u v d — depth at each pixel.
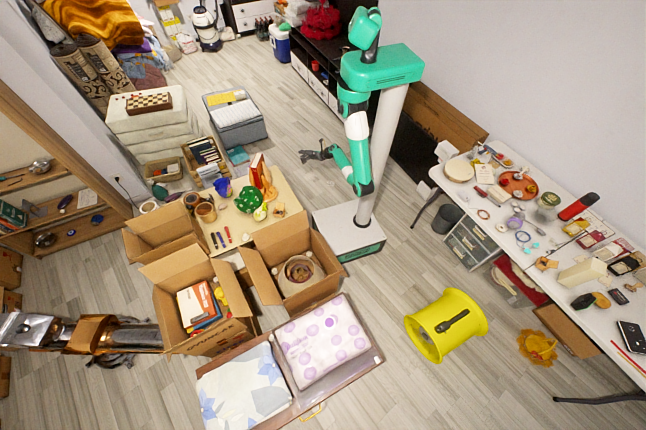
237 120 2.812
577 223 1.535
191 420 1.691
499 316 2.059
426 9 2.206
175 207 1.411
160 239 1.511
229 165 2.906
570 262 1.506
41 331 1.512
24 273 2.213
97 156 2.123
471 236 2.201
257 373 1.266
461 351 1.922
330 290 1.699
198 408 1.726
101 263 2.268
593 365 1.881
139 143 2.684
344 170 1.479
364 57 1.005
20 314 1.506
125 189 2.464
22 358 1.873
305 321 1.338
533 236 1.596
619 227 1.645
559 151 1.766
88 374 1.823
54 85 1.817
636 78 1.334
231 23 4.460
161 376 1.821
